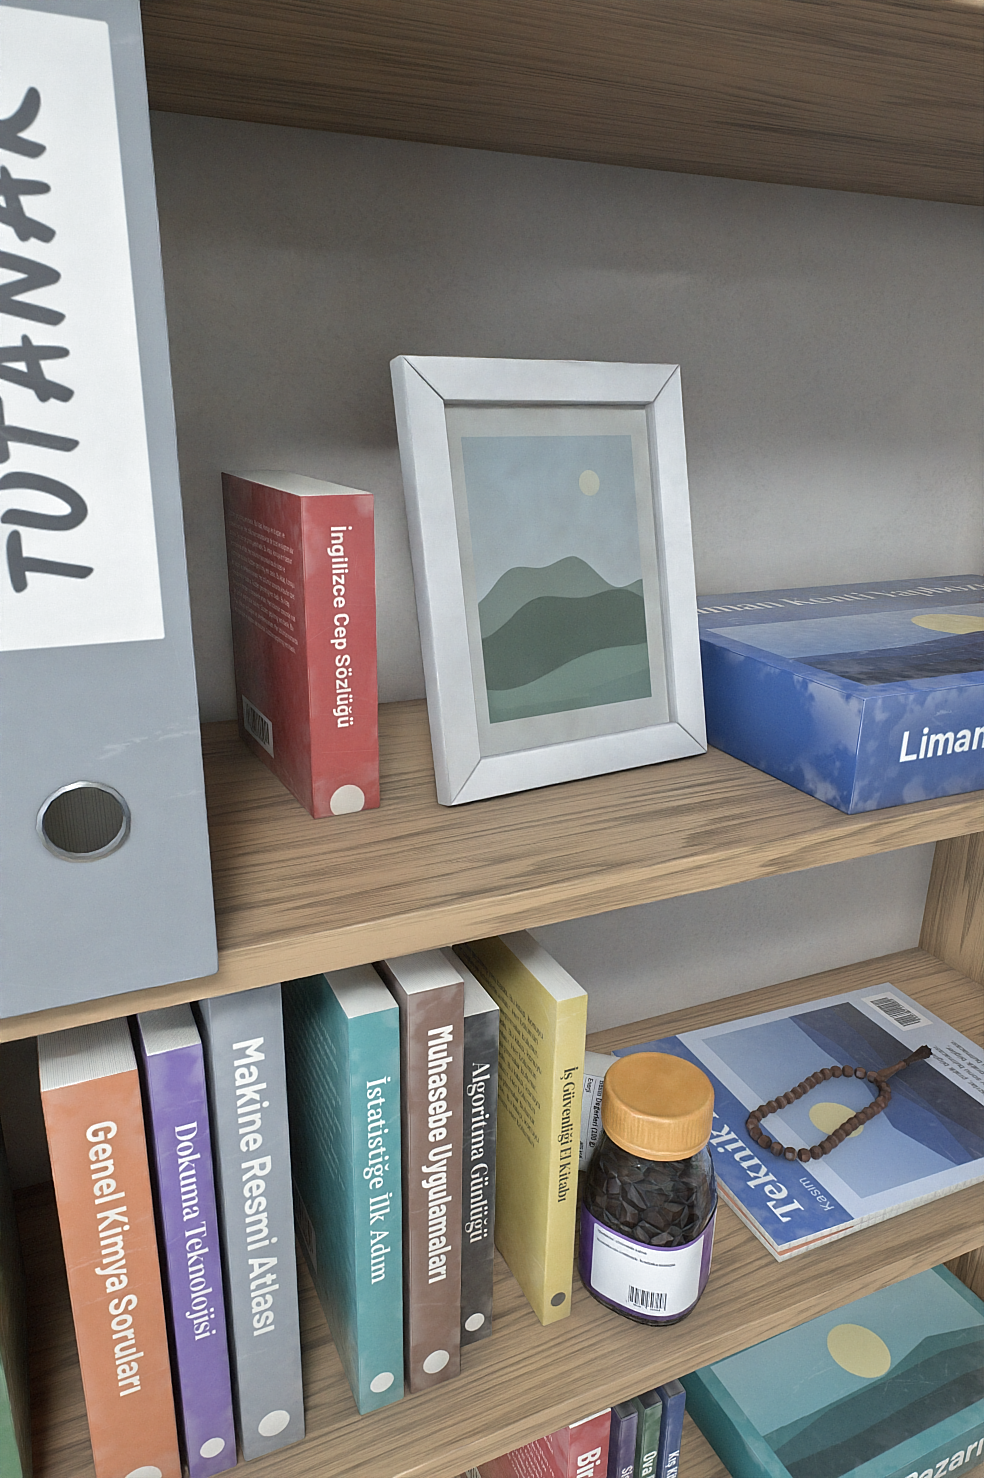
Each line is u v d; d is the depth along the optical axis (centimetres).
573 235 62.6
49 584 29.7
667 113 50.6
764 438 72.9
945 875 93.7
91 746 31.6
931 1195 66.4
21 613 29.7
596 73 44.4
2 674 30.0
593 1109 65.5
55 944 33.1
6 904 32.0
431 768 55.5
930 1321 87.8
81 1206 42.1
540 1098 53.9
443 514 48.4
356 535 45.4
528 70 44.1
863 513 78.8
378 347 59.9
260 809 49.8
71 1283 43.0
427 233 59.1
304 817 48.9
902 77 44.4
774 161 60.8
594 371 52.1
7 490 28.6
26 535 29.1
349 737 48.2
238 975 37.8
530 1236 57.5
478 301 61.5
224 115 52.5
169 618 31.4
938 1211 66.1
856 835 49.3
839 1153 69.5
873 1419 79.4
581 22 38.3
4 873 31.7
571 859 45.0
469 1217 53.4
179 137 52.6
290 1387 49.8
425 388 47.5
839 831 48.7
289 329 57.5
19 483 28.6
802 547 77.3
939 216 73.3
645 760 55.5
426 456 47.8
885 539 80.5
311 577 45.0
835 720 50.1
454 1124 49.0
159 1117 42.3
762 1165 68.3
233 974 37.7
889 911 94.5
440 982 46.5
